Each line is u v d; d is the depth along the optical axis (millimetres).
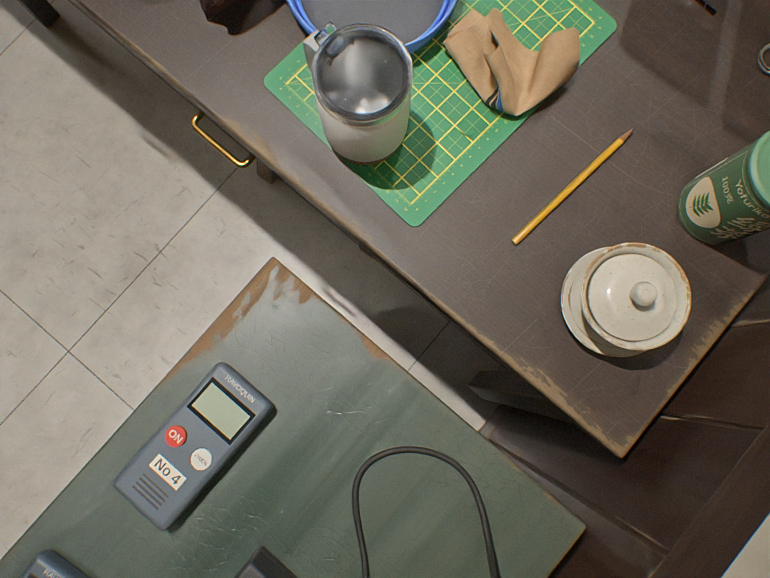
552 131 628
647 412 592
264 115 632
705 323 603
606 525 571
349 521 514
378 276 1399
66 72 1465
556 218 617
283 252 1408
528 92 621
